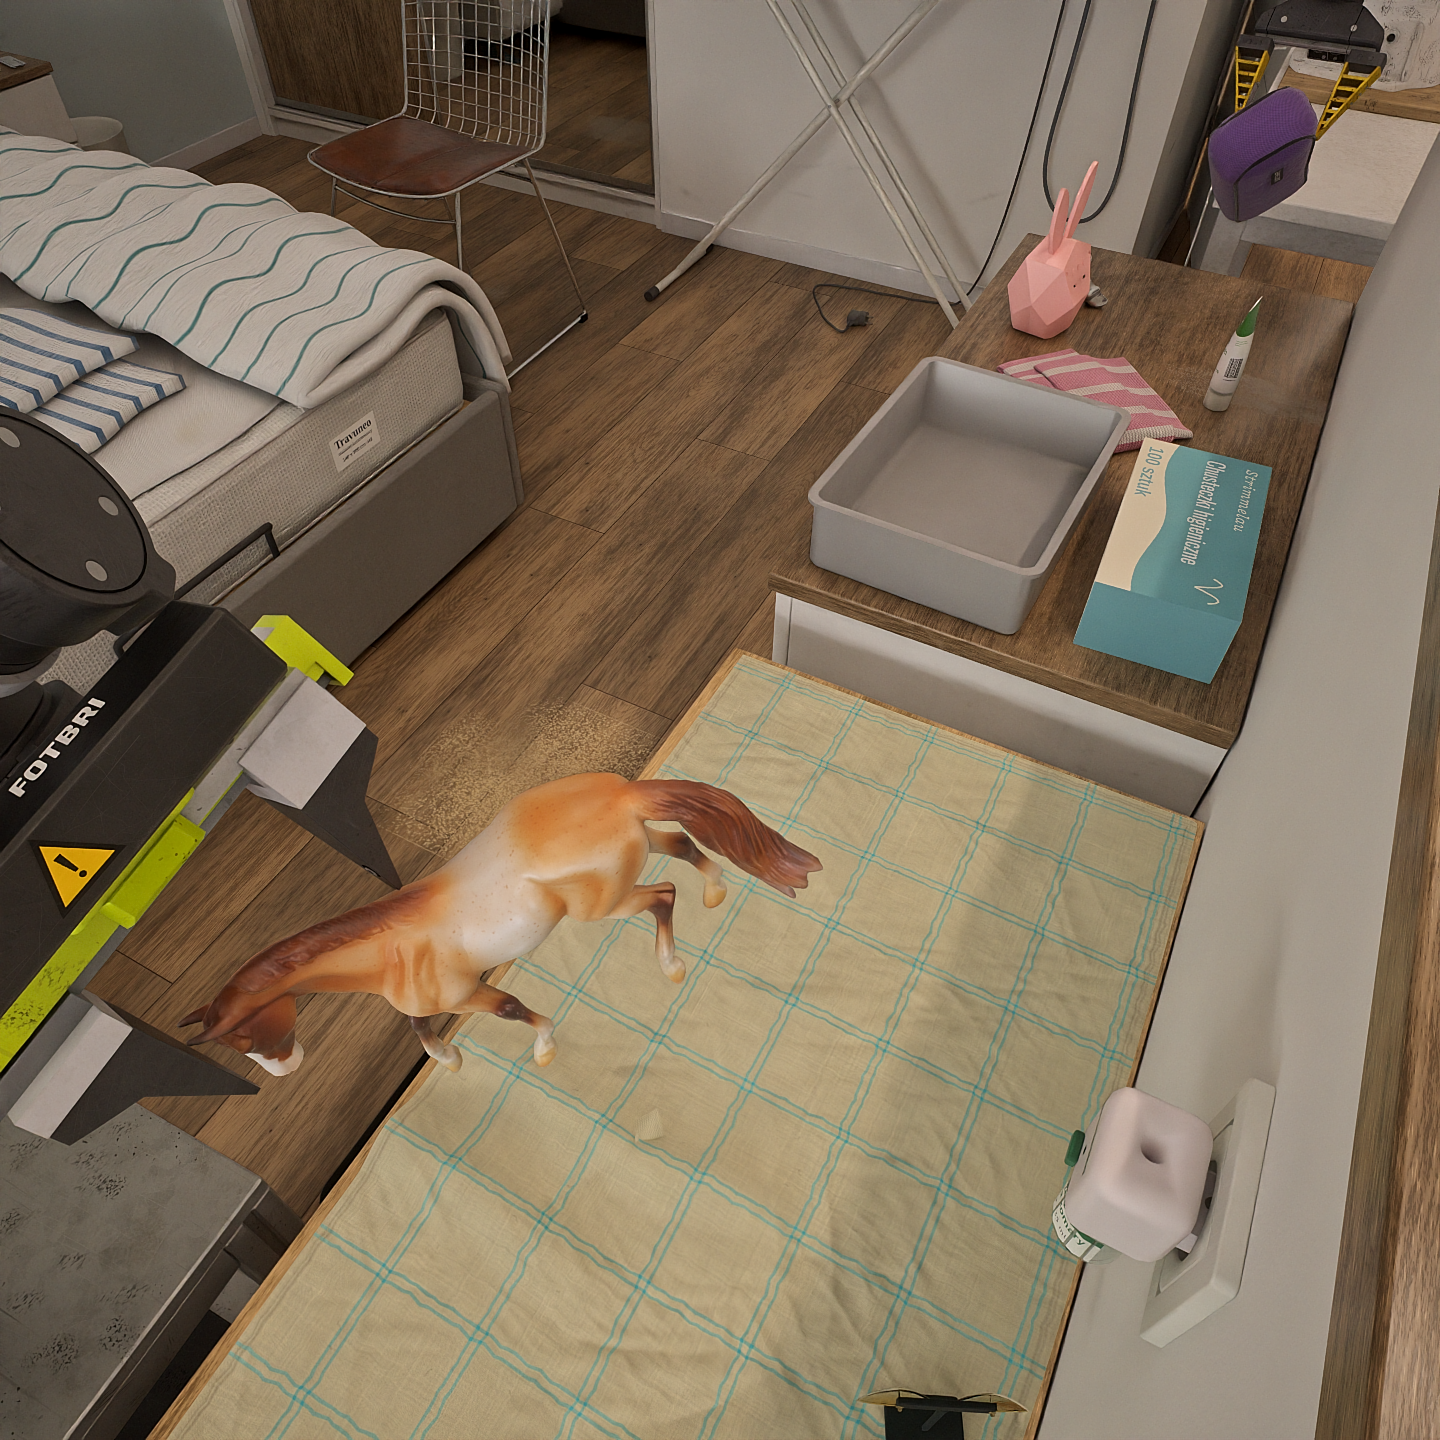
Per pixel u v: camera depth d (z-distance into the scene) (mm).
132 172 1962
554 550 2228
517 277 3040
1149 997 725
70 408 1616
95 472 294
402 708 1929
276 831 1746
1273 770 650
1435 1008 300
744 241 3127
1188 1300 370
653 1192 637
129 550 289
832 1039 705
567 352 2764
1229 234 1437
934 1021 713
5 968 249
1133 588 841
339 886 1676
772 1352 584
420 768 1836
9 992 251
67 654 1457
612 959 744
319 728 369
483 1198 627
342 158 2390
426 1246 619
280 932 1621
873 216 2904
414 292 1782
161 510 1524
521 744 1873
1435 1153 273
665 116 2998
